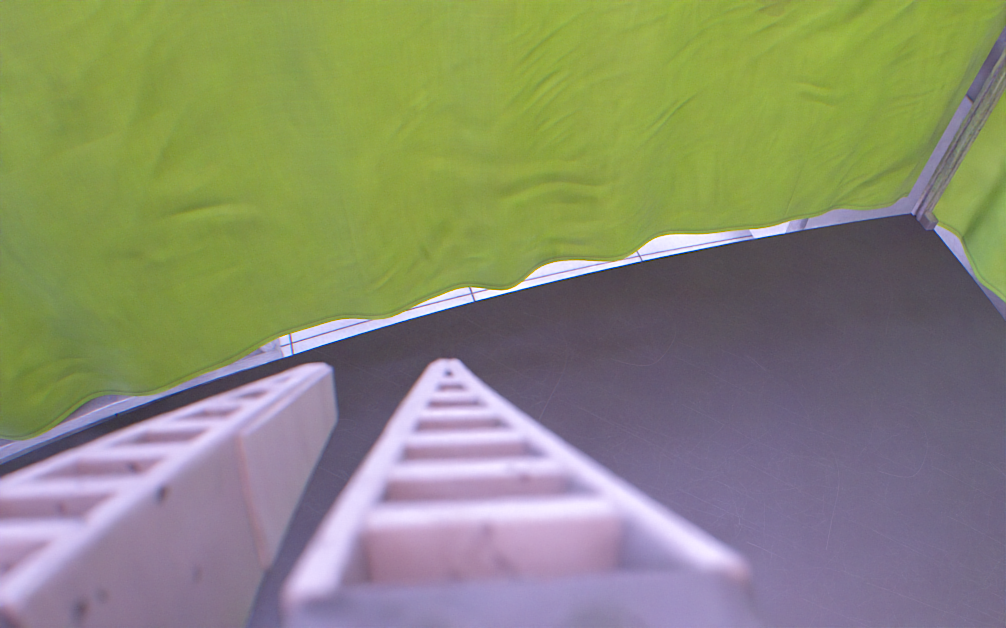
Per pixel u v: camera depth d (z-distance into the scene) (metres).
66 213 0.339
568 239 0.715
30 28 0.229
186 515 0.054
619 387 0.686
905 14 0.638
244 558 0.068
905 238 0.936
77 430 1.079
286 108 0.410
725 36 0.580
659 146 0.656
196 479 0.057
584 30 0.501
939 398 0.807
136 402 0.978
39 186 0.308
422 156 0.518
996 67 0.749
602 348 0.702
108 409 0.944
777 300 0.805
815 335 0.796
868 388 0.781
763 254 0.836
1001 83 0.757
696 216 0.792
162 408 0.521
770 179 0.783
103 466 0.054
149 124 0.343
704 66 0.603
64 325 0.414
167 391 1.009
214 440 0.062
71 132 0.299
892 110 0.784
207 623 0.057
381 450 0.063
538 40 0.479
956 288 0.916
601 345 0.703
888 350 0.819
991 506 0.753
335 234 0.530
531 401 0.649
